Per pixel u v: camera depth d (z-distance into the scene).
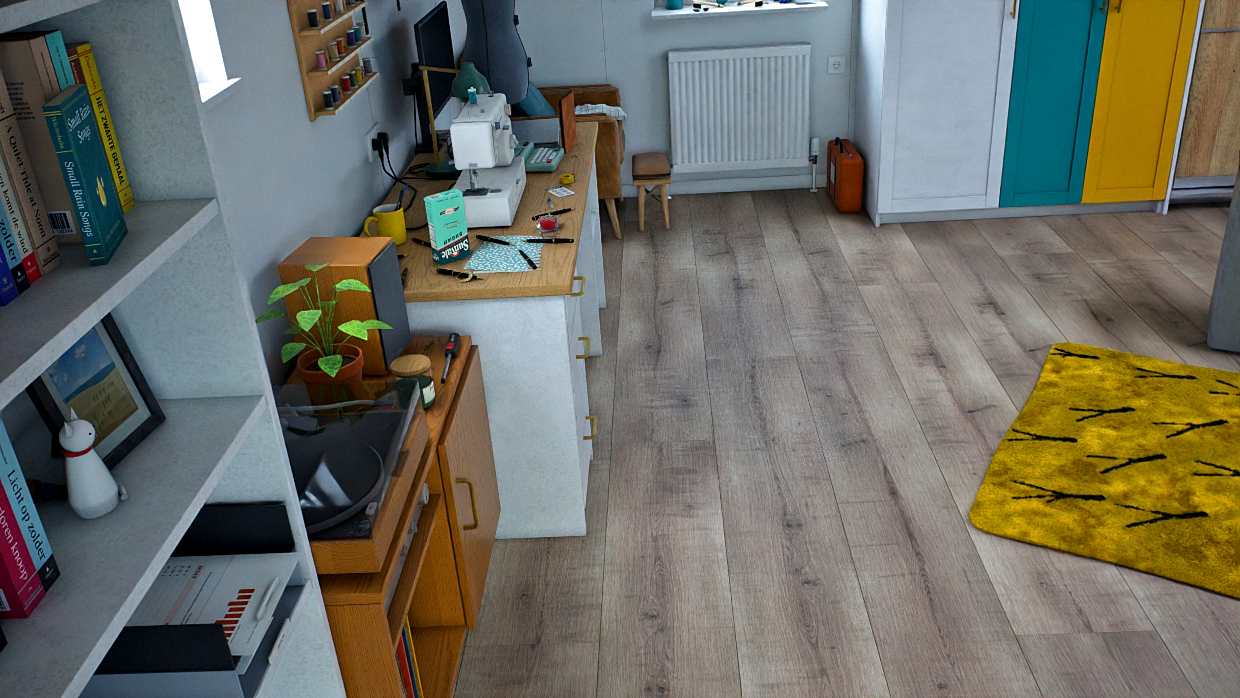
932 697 2.262
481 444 2.487
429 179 3.329
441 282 2.563
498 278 2.564
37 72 1.106
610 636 2.492
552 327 2.571
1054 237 4.592
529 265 2.627
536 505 2.811
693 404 3.462
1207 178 4.751
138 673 1.317
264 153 2.342
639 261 4.624
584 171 3.323
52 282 1.083
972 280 4.229
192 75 1.257
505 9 3.869
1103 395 3.339
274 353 2.349
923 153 4.664
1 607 1.038
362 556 1.662
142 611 1.417
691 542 2.799
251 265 2.241
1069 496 2.866
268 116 2.375
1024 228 4.709
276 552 1.521
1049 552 2.674
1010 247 4.518
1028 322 3.859
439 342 2.468
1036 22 4.402
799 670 2.357
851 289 4.219
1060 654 2.353
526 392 2.654
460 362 2.367
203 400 1.440
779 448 3.190
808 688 2.307
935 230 4.751
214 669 1.311
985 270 4.312
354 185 3.012
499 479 2.775
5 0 0.947
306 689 1.691
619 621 2.537
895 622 2.477
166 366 1.427
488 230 2.880
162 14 1.217
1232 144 4.685
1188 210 4.792
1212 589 2.502
